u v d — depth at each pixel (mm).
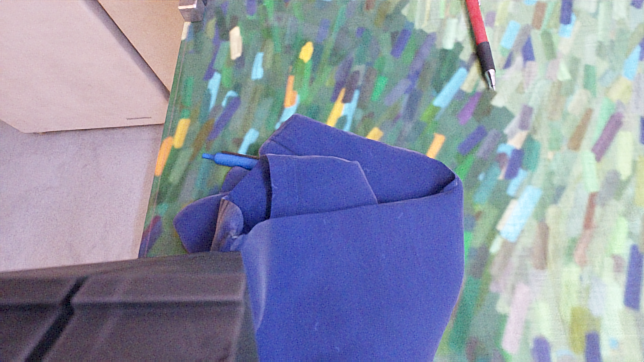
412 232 206
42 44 747
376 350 176
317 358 176
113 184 1078
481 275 217
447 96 270
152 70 893
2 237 1042
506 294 211
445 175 225
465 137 255
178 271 59
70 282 52
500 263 218
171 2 681
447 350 202
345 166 217
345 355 174
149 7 691
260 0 331
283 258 194
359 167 222
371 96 276
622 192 228
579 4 293
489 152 248
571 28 284
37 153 1151
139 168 1091
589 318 202
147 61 833
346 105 275
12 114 991
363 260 202
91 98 929
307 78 289
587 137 246
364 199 218
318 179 214
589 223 223
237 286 51
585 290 208
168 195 259
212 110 285
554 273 213
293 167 213
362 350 175
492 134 254
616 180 232
